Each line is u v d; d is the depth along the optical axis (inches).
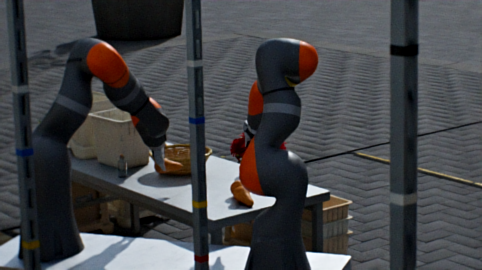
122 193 195.05
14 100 112.83
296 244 161.15
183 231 237.26
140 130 182.42
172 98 373.43
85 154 213.21
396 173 73.18
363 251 223.33
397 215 73.68
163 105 362.92
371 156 293.21
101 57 169.45
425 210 248.73
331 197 208.47
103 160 209.04
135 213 235.24
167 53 463.76
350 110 350.65
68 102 169.85
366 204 253.74
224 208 181.39
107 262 168.91
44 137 170.48
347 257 169.22
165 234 235.96
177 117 345.40
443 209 249.60
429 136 315.51
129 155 205.49
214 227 175.75
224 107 358.10
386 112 346.96
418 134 318.24
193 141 127.02
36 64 443.02
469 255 219.82
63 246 171.03
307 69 163.17
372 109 351.35
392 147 73.10
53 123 170.91
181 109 356.61
